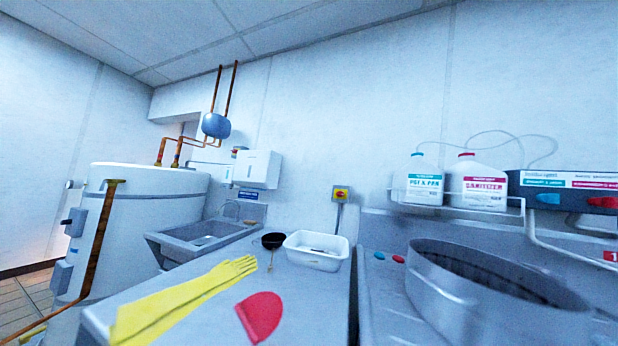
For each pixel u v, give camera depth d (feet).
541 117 1.689
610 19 1.600
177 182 2.348
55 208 3.567
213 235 2.680
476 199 1.366
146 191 2.073
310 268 1.513
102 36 3.163
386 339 0.804
